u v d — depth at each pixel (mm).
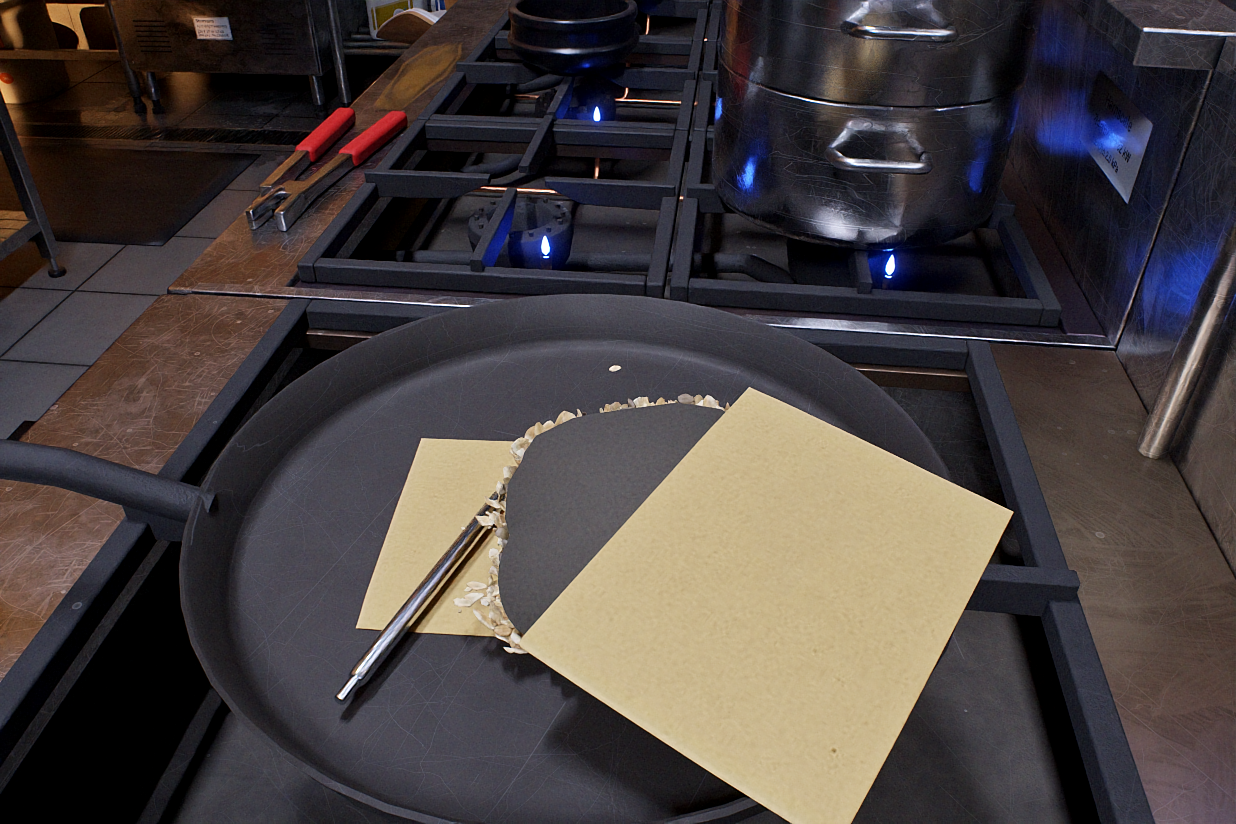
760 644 325
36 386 1942
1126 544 449
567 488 392
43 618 411
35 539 450
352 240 754
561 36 899
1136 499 475
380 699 350
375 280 651
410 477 447
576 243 906
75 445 508
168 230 2509
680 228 694
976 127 598
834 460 388
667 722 303
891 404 451
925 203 619
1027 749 510
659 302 527
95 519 462
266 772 499
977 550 357
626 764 329
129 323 2140
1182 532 456
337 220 704
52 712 408
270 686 353
